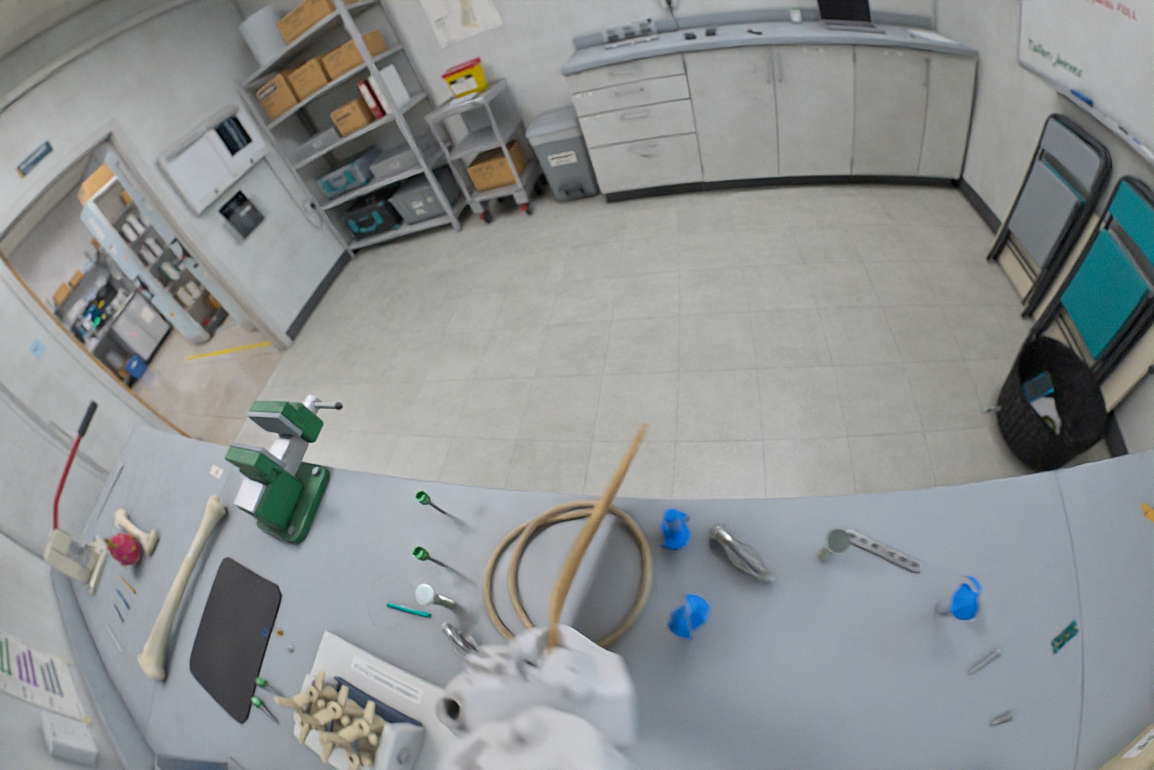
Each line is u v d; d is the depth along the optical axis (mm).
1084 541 178
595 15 1946
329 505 526
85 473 861
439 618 386
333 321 2770
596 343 1835
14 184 759
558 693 129
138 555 579
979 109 1247
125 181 1927
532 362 1883
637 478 1393
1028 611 183
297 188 2779
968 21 999
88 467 878
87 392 1344
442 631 376
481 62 2294
